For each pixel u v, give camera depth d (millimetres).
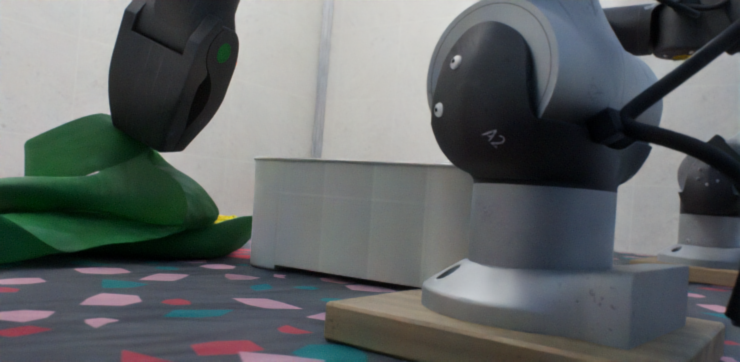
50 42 1120
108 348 241
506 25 252
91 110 1189
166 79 515
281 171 514
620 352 221
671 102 1197
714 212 707
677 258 725
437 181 439
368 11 1646
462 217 430
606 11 805
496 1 260
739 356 317
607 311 232
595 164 265
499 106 244
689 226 737
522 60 243
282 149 1614
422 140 1522
